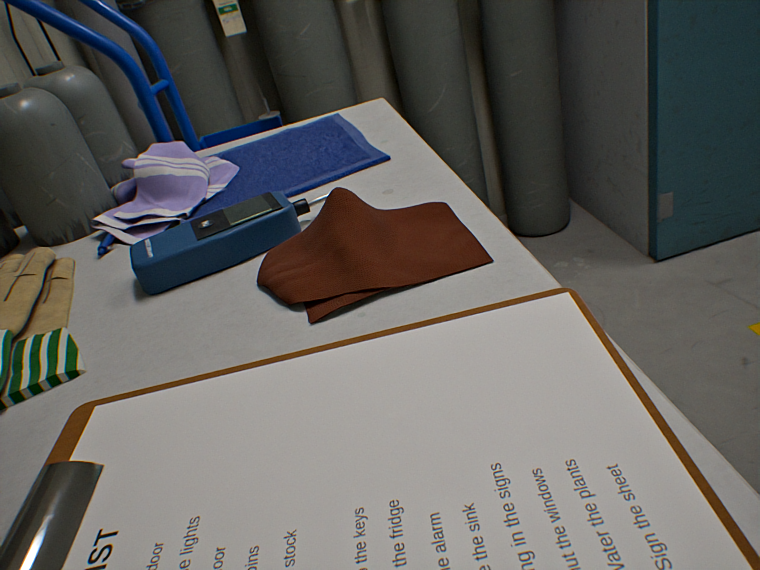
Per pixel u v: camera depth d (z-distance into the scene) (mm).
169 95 1154
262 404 335
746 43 1601
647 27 1572
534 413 284
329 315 404
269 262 465
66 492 299
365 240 432
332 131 752
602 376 294
